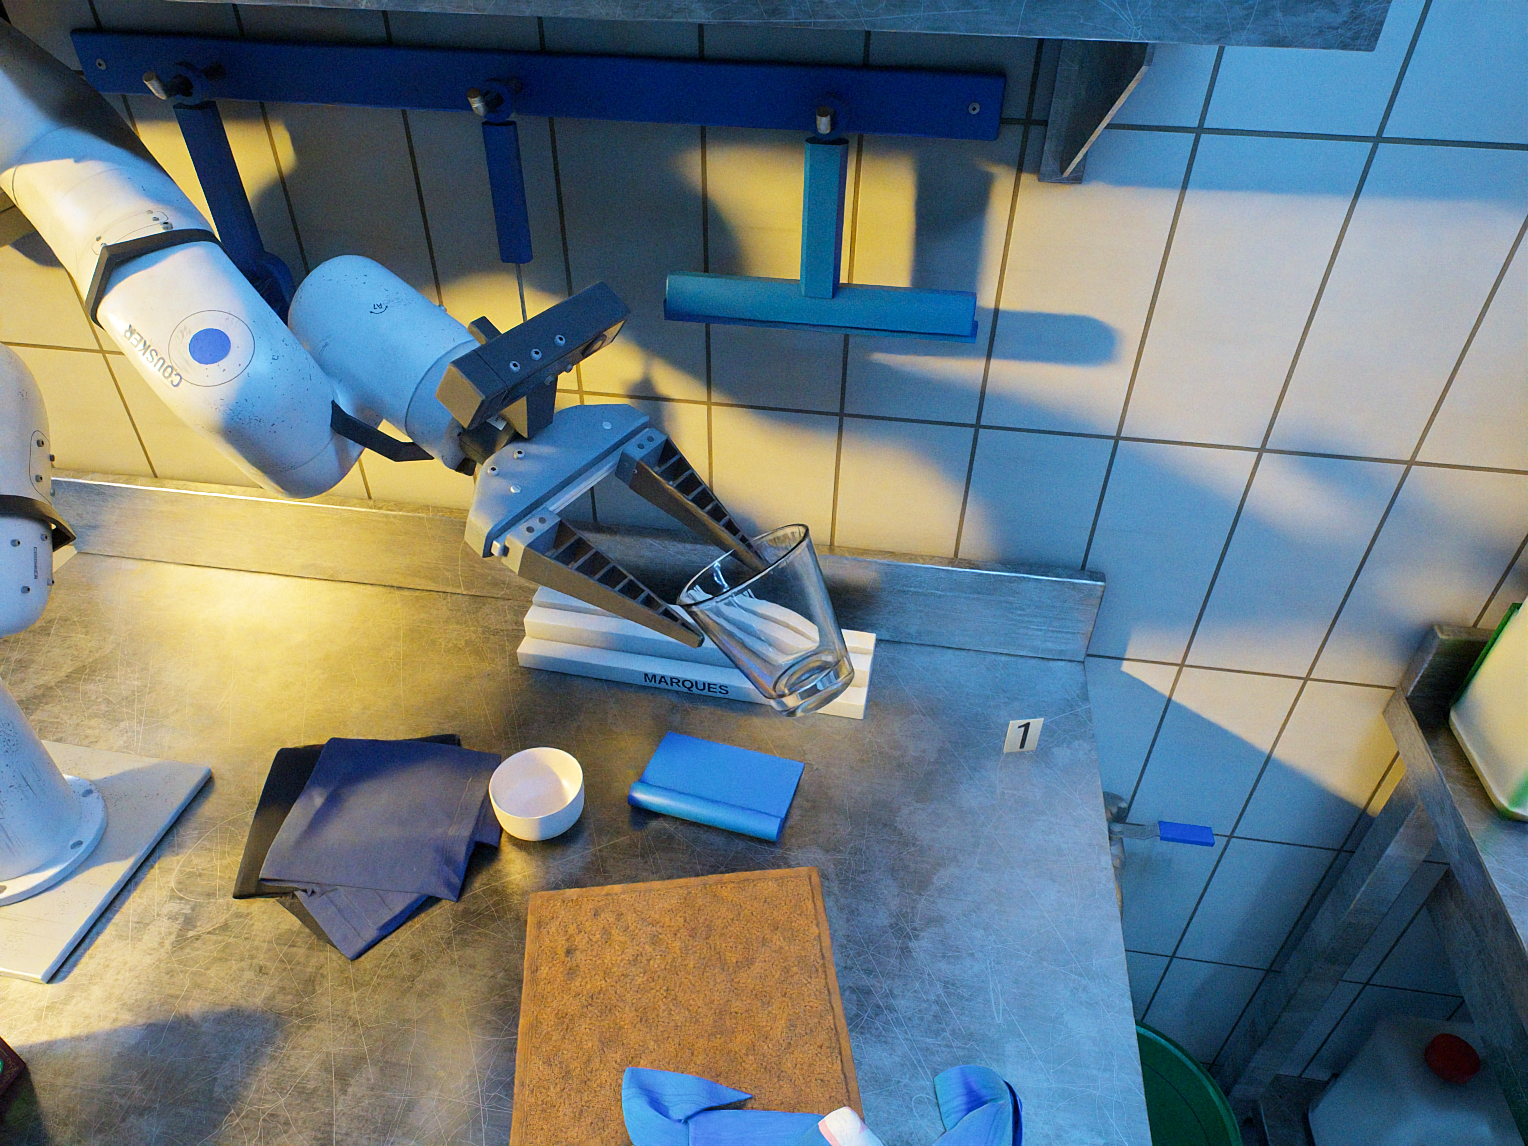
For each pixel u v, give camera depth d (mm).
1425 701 969
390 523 1031
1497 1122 1092
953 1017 715
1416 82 681
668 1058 686
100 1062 683
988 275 806
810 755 906
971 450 905
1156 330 813
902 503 951
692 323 870
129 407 1020
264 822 812
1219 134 719
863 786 879
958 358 853
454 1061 687
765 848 826
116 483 1057
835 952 754
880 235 799
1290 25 446
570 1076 675
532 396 566
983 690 973
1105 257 783
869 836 837
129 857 800
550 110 767
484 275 872
